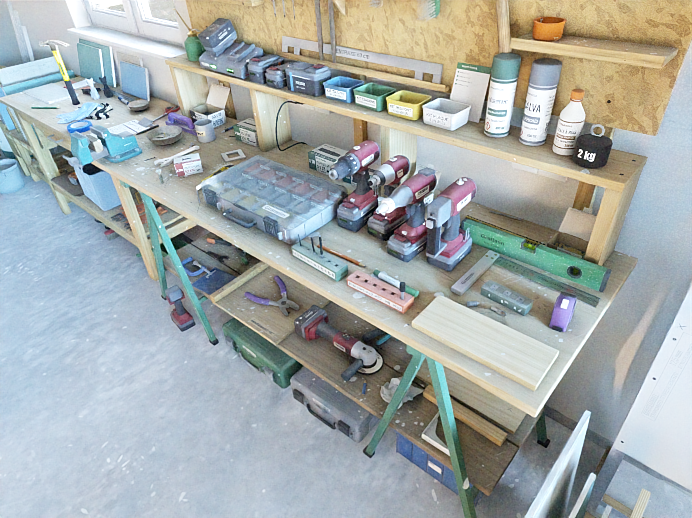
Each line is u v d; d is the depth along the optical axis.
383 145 1.530
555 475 1.134
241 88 2.217
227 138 2.111
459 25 1.341
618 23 1.095
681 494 1.664
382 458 1.820
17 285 2.769
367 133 1.825
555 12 1.168
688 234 1.255
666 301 1.379
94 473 1.837
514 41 1.156
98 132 1.913
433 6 1.313
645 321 1.451
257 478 1.785
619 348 1.555
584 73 1.190
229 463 1.838
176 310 2.374
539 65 1.154
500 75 1.221
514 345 1.076
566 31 1.172
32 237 3.159
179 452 1.885
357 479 1.761
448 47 1.393
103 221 2.862
